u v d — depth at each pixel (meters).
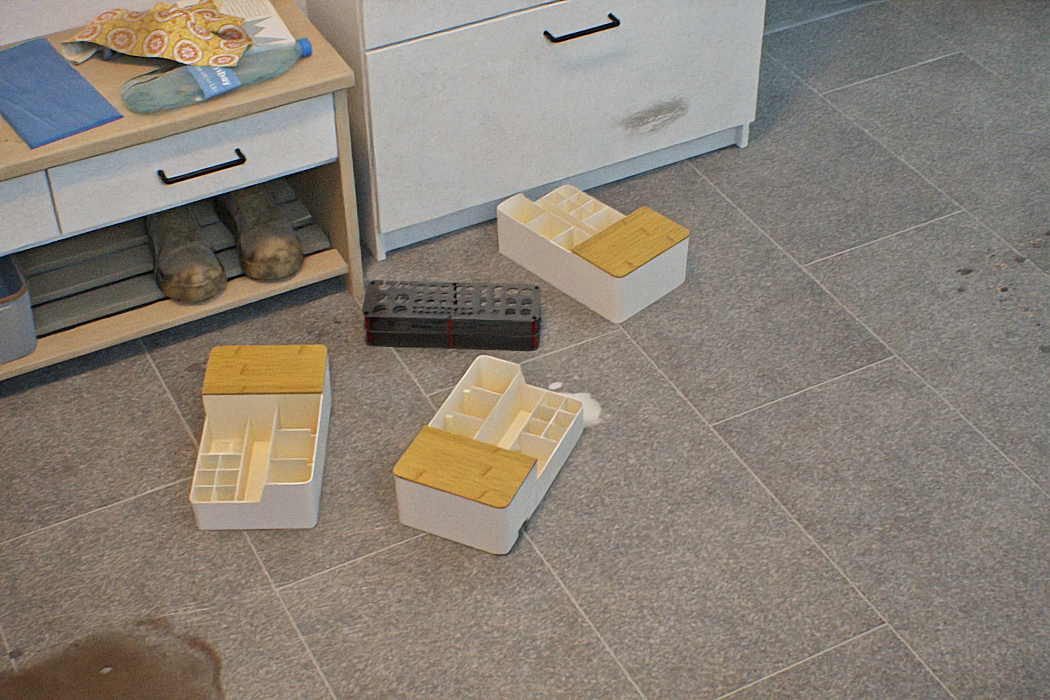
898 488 2.578
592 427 2.689
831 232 3.092
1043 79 3.502
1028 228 3.097
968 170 3.245
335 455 2.643
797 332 2.870
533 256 2.975
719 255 3.040
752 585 2.428
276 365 2.649
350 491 2.581
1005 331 2.868
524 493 2.469
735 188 3.203
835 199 3.173
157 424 2.702
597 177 3.199
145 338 2.869
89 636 2.363
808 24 3.687
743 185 3.211
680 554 2.476
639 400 2.738
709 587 2.425
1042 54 3.581
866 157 3.282
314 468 2.494
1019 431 2.675
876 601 2.403
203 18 2.689
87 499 2.572
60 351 2.741
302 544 2.496
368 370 2.801
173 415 2.718
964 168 3.250
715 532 2.509
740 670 2.308
